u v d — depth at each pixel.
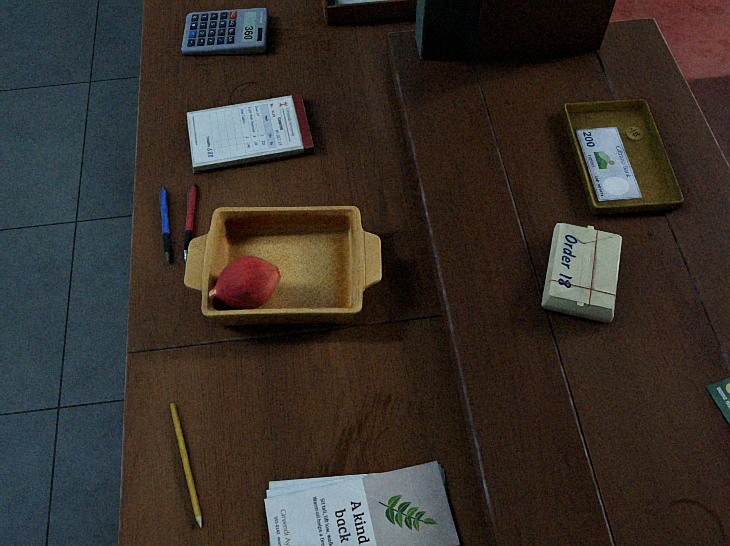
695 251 1.001
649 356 0.918
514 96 1.155
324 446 0.904
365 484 0.875
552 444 0.859
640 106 1.135
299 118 1.172
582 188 1.058
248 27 1.282
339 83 1.234
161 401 0.936
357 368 0.960
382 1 1.284
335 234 1.061
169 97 1.219
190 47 1.264
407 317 0.999
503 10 1.117
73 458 1.843
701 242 1.008
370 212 1.092
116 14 2.733
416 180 1.088
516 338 0.932
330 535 0.844
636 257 0.996
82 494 1.796
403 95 1.157
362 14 1.299
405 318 0.999
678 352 0.921
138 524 0.855
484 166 1.080
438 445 0.905
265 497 0.871
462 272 0.984
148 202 1.104
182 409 0.930
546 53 1.203
